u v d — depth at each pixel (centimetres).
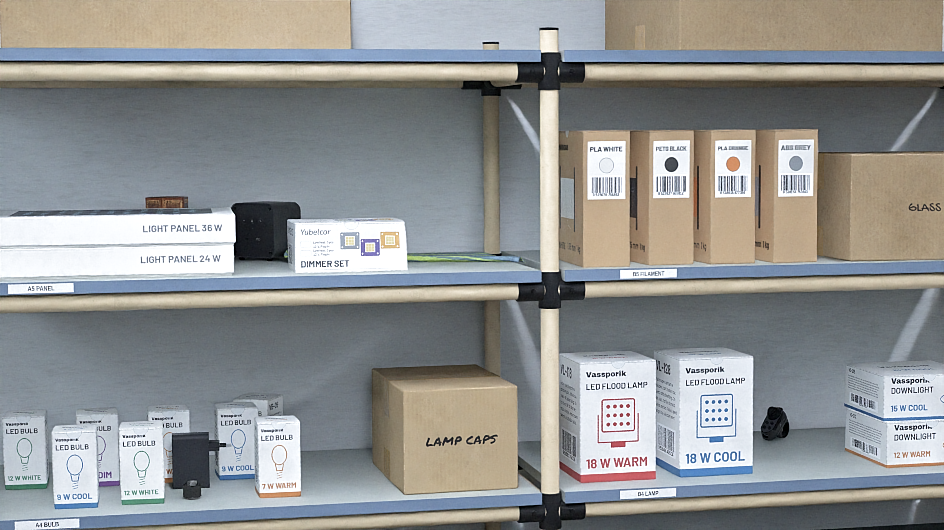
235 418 271.4
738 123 310.2
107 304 245.6
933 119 318.0
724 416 272.4
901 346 320.2
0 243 245.5
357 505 254.6
